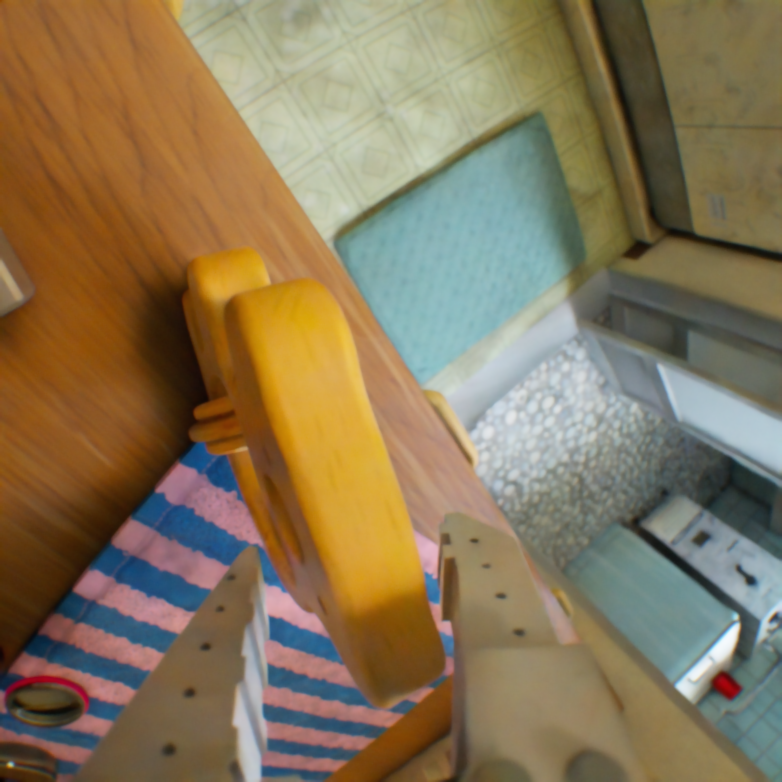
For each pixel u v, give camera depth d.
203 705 0.059
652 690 0.580
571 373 1.418
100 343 0.138
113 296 0.135
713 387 0.964
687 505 1.863
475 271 1.111
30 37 0.097
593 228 1.228
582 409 1.509
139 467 0.159
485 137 0.997
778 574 1.479
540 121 1.021
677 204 1.122
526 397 1.374
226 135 0.130
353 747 0.294
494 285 1.150
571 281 1.269
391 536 0.072
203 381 0.158
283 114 0.815
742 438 1.043
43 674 0.169
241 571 0.093
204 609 0.081
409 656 0.076
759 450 1.013
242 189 0.139
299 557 0.092
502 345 1.254
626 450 1.727
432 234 1.027
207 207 0.136
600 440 1.622
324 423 0.070
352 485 0.070
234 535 0.182
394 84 0.872
